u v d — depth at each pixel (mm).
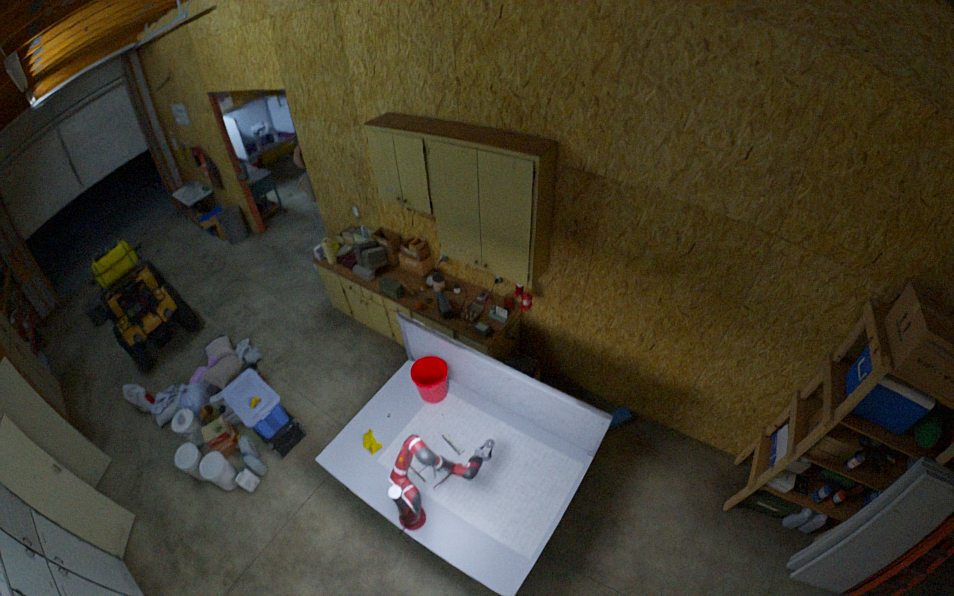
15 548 994
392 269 4362
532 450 3040
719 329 2783
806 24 1252
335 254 4615
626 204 2615
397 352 4691
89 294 5835
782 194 1923
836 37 1184
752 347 2688
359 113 3420
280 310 5267
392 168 3200
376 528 3233
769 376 2736
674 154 2193
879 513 1767
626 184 2518
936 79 847
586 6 1871
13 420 2043
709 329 2839
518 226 2874
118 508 2799
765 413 2971
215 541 3007
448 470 2554
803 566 2421
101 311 5103
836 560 2130
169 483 3382
